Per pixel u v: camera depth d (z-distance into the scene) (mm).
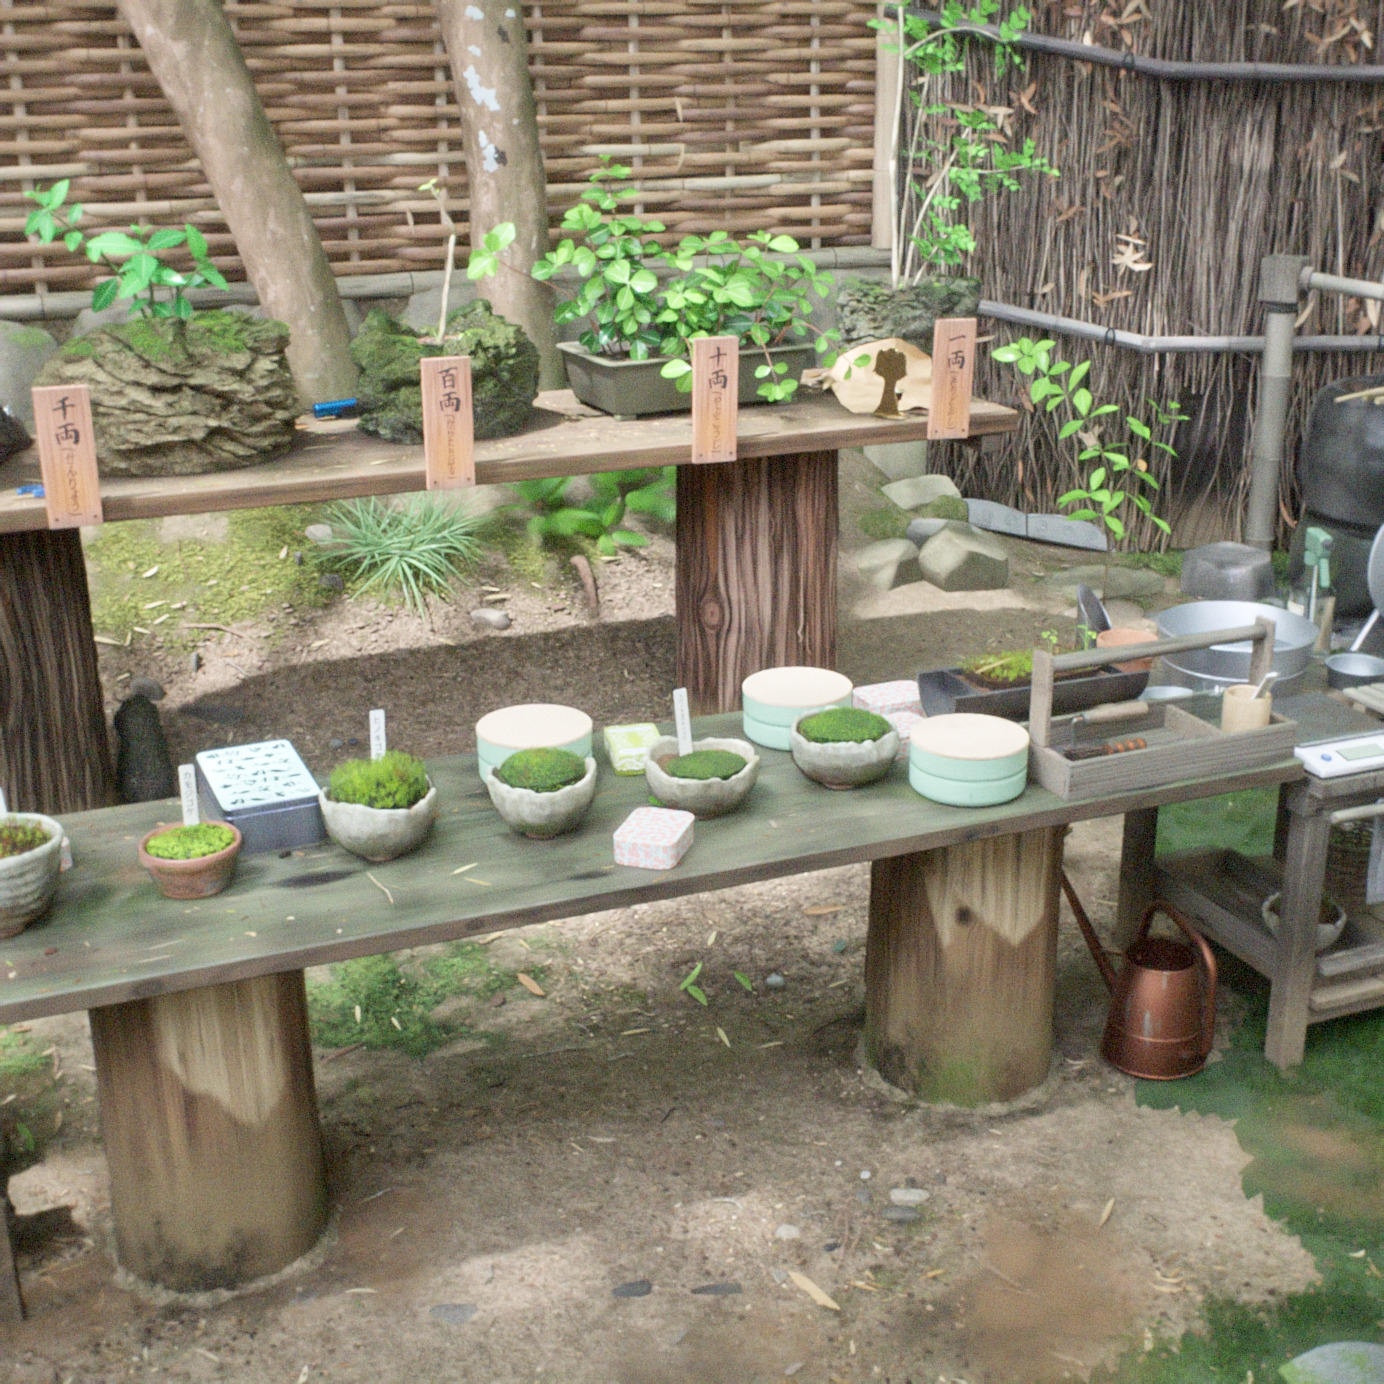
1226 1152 2458
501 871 2143
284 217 4138
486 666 4129
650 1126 2530
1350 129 4858
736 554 3772
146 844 2106
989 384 5209
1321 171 4874
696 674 3927
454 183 4651
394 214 4671
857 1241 2283
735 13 4842
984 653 4418
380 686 4033
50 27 4226
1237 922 2771
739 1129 2522
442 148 4633
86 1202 2376
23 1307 2155
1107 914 3117
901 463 5034
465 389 3258
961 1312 2153
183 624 4104
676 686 4199
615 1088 2621
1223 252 5002
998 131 4984
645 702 4132
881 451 5065
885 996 2578
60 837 2009
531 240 4411
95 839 2242
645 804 2324
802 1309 2166
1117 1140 2486
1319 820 2524
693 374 3424
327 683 4011
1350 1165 2423
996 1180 2404
